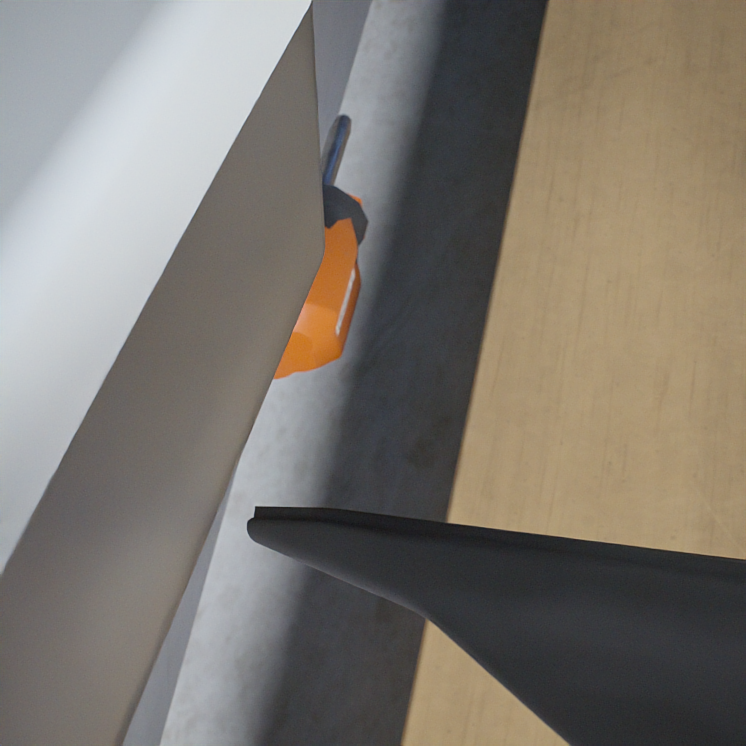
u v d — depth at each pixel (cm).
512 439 47.4
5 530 9.2
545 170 53.3
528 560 11.2
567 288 50.4
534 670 11.0
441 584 12.0
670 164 53.1
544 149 53.8
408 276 60.8
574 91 55.3
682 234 51.3
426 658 43.6
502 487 46.5
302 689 51.5
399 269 61.0
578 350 49.0
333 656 52.1
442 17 68.8
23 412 9.3
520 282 50.7
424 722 42.5
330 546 13.4
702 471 46.3
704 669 9.7
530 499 46.2
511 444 47.3
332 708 51.0
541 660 10.9
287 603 53.3
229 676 51.9
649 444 47.0
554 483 46.4
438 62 67.2
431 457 56.1
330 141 49.2
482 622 11.6
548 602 11.0
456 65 67.0
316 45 52.8
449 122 65.2
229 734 50.7
